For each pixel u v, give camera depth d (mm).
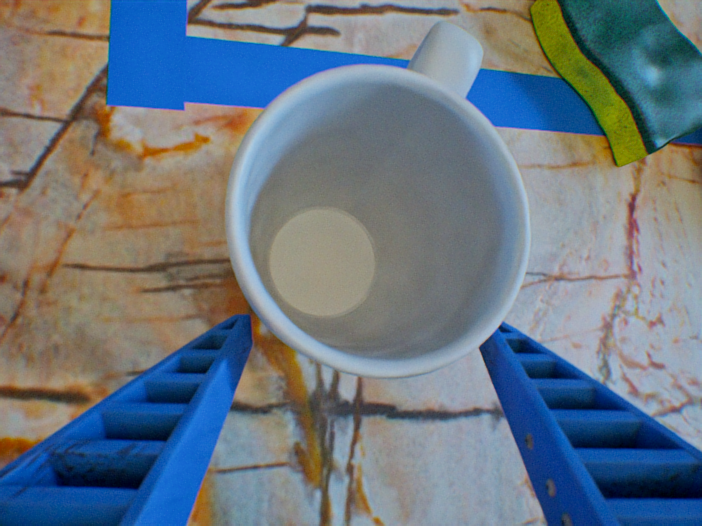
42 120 195
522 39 261
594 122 266
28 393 181
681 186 277
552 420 92
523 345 125
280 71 223
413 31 244
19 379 181
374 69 122
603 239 258
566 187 256
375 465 211
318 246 210
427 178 165
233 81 217
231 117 215
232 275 206
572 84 262
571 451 84
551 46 256
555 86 262
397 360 117
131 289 195
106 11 207
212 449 105
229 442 197
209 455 102
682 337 263
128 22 208
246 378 202
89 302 191
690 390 260
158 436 97
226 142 213
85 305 190
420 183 170
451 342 122
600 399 102
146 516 72
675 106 248
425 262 182
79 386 186
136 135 203
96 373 188
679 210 274
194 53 214
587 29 240
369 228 214
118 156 201
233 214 109
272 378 205
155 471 79
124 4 209
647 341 257
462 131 134
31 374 182
